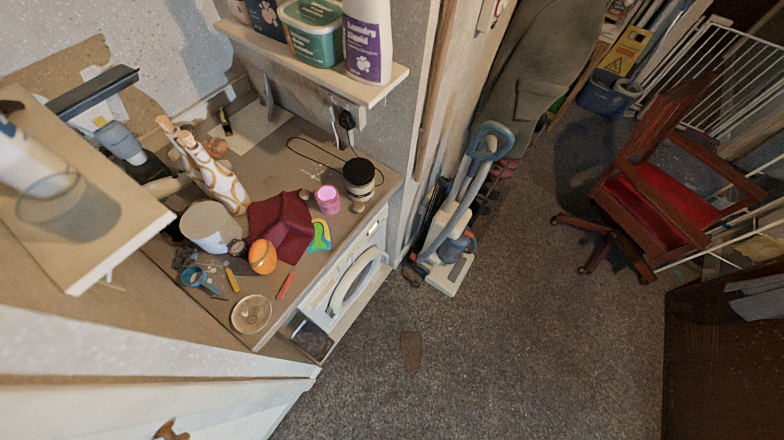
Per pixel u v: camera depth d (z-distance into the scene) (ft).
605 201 4.929
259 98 3.400
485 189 5.430
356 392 4.578
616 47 7.525
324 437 4.269
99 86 2.016
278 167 3.027
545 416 4.526
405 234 4.830
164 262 2.463
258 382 2.381
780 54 7.491
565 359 4.958
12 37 1.897
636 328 5.272
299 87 3.009
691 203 4.619
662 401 4.691
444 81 2.493
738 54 9.581
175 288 2.237
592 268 5.415
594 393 4.714
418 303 5.325
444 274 5.345
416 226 5.339
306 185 2.930
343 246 2.626
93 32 2.219
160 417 1.404
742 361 3.827
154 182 2.478
